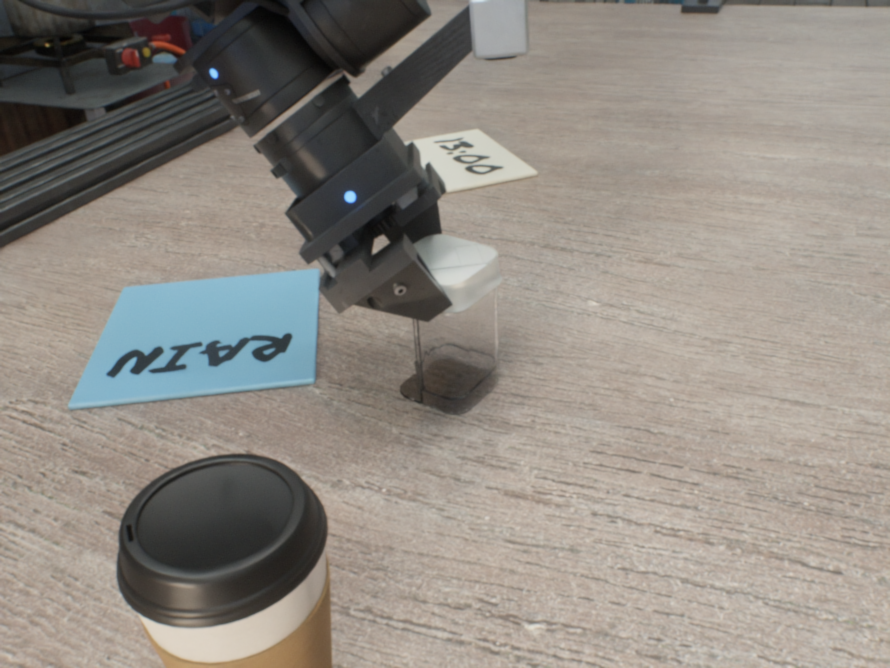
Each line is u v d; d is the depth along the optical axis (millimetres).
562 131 867
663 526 379
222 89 387
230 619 231
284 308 564
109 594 362
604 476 409
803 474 403
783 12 1295
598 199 707
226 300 579
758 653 320
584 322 536
